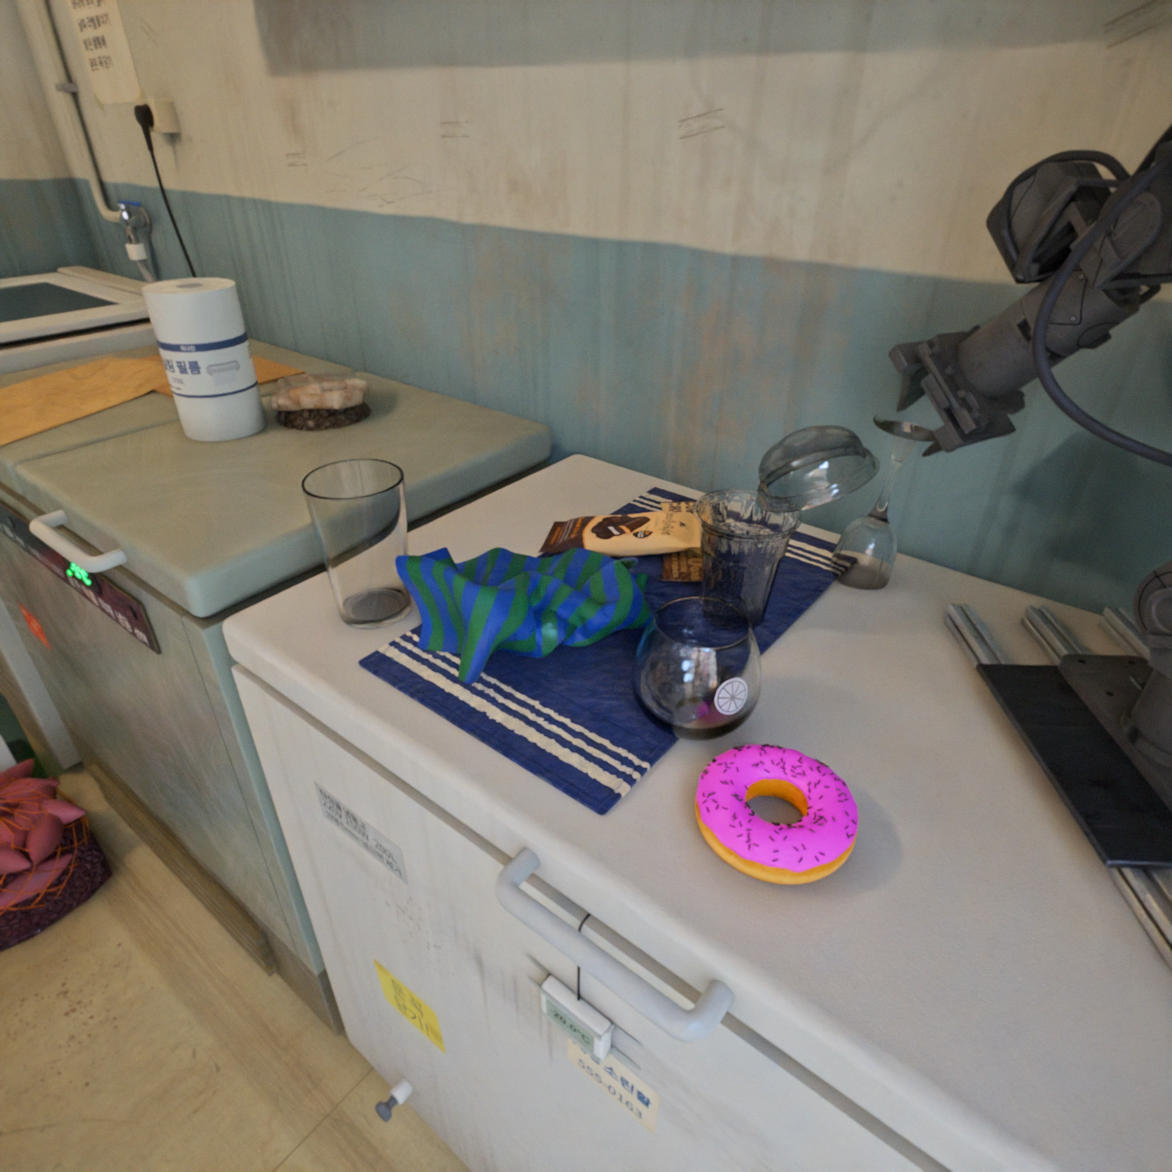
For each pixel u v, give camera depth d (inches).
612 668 25.47
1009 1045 15.33
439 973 29.13
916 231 29.50
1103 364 27.54
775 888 18.42
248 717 30.55
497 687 24.59
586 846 19.45
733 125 32.11
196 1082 45.20
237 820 38.88
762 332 35.20
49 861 52.94
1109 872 18.74
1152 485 28.17
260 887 42.05
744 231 33.73
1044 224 20.47
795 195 31.73
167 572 29.36
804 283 33.04
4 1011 48.70
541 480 38.90
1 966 51.26
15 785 55.80
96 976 50.71
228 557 29.79
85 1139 42.66
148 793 51.15
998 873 18.82
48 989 49.94
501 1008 26.55
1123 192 18.37
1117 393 27.65
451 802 22.02
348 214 49.64
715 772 19.88
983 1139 14.07
